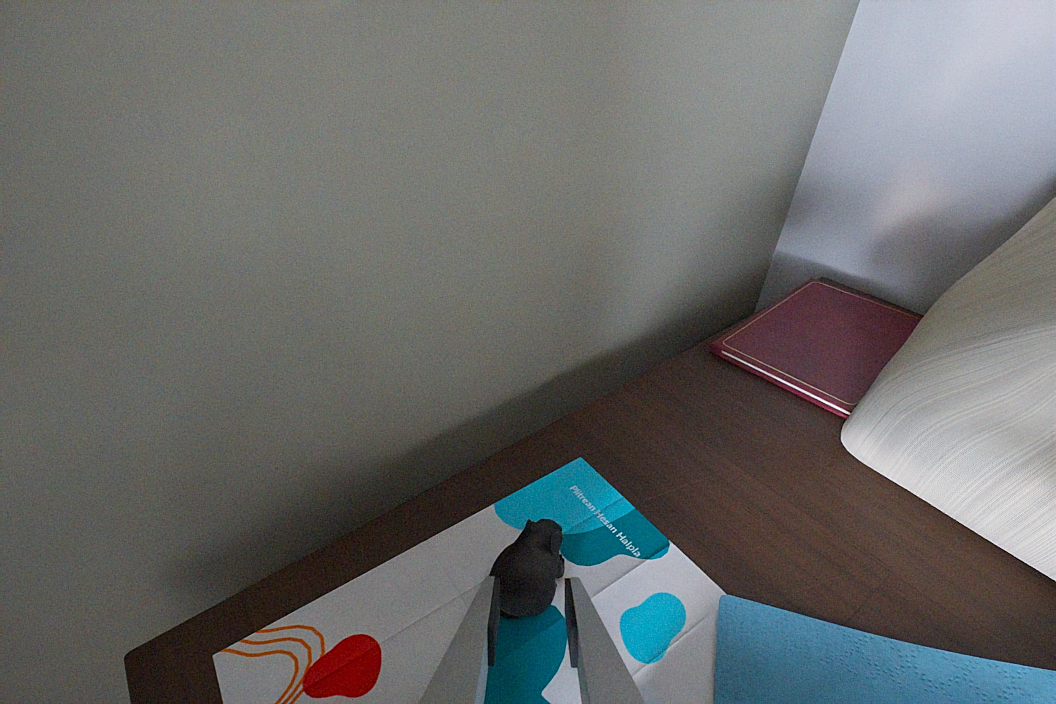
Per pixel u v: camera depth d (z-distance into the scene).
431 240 0.247
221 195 0.186
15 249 0.161
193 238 0.188
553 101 0.245
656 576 0.225
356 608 0.217
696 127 0.313
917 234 0.370
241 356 0.223
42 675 0.252
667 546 0.236
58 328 0.179
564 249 0.304
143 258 0.182
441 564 0.232
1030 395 0.215
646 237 0.343
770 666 0.195
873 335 0.344
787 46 0.321
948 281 0.367
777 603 0.215
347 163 0.205
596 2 0.230
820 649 0.200
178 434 0.226
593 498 0.257
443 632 0.209
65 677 0.261
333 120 0.194
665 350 0.444
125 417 0.208
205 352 0.213
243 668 0.200
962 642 0.201
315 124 0.191
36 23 0.138
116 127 0.159
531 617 0.213
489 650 0.164
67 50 0.144
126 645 0.273
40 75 0.144
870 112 0.361
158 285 0.189
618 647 0.203
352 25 0.181
